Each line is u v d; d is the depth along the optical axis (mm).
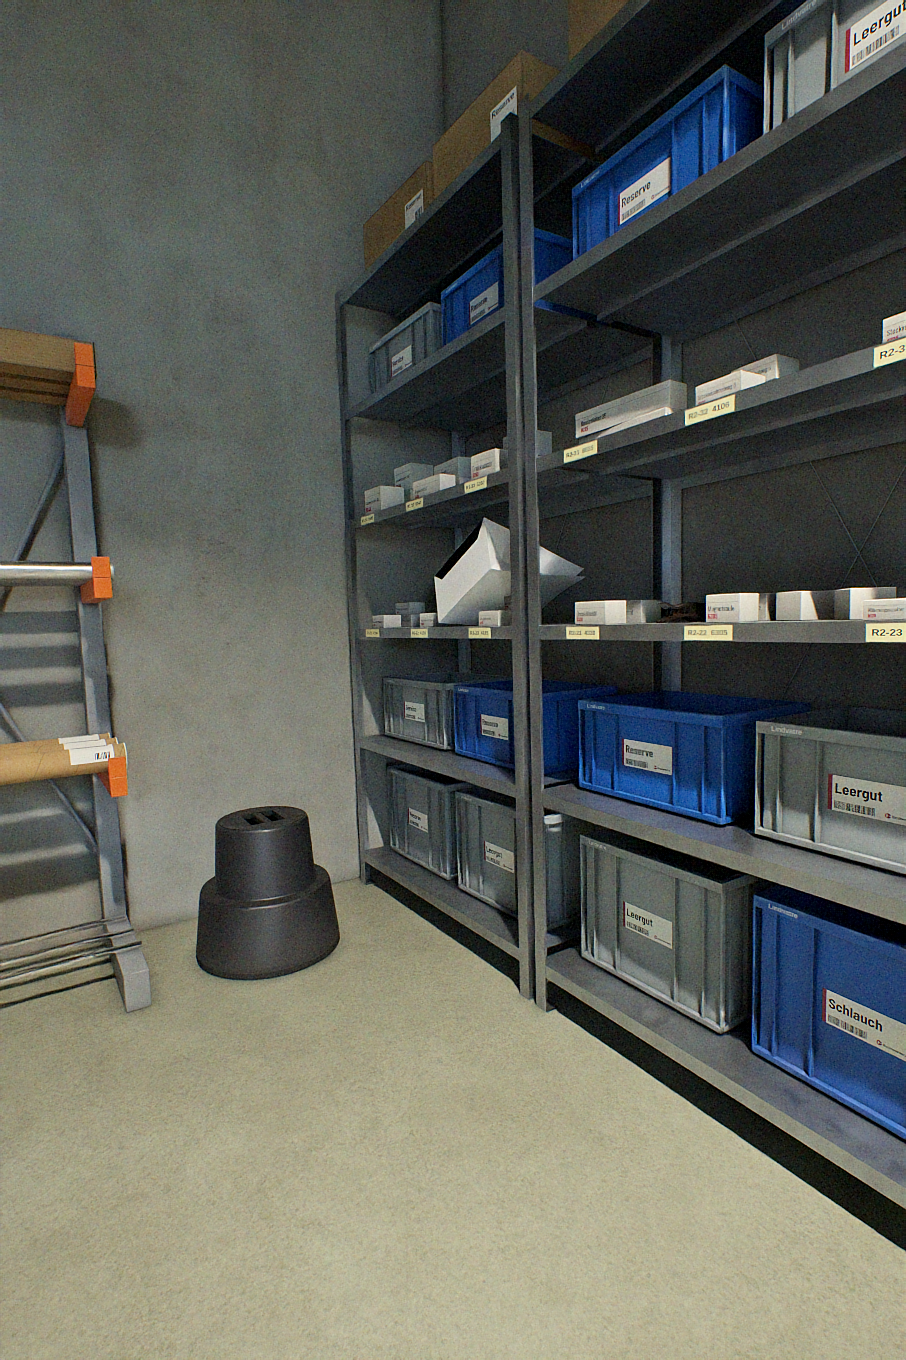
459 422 2568
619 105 1513
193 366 2208
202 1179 1222
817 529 1550
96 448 2077
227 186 2227
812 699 1591
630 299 1597
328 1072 1502
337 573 2519
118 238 2071
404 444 2630
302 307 2384
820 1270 1018
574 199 1545
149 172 2104
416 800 2404
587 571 2171
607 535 2088
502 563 1824
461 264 2146
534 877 1700
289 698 2453
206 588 2276
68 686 2080
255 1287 1019
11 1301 1009
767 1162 1220
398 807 2523
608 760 1601
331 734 2549
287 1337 946
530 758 1711
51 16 1946
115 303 2079
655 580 1908
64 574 1726
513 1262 1046
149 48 2082
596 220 1503
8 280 1933
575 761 1896
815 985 1215
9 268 1933
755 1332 934
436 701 2227
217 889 2003
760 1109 1212
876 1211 1115
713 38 1344
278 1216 1140
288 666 2443
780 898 1319
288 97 2311
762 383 1101
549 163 1699
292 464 2402
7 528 1971
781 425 1316
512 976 1880
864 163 1141
